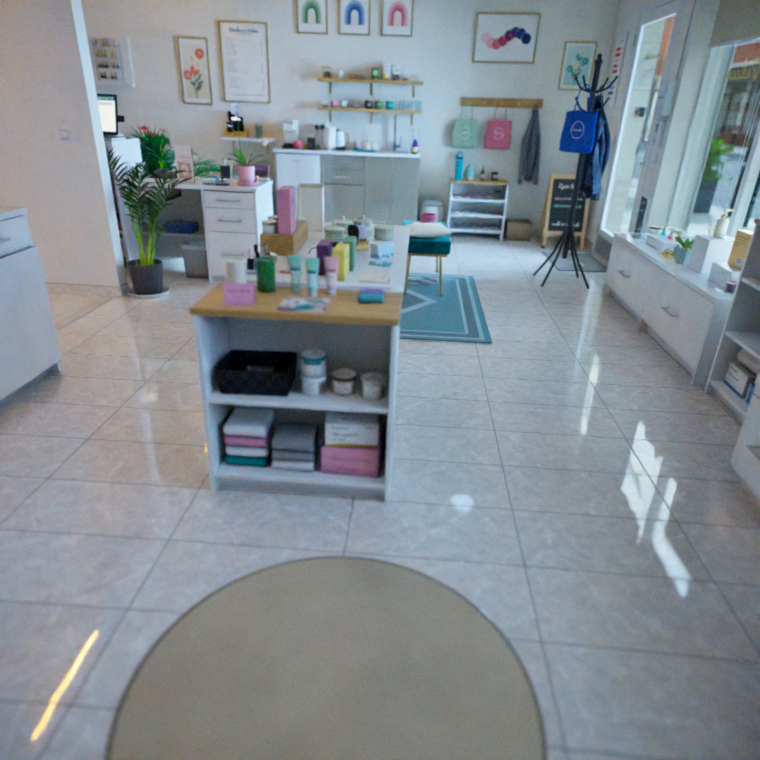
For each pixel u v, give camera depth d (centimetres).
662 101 469.5
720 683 160.4
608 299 483.1
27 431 266.9
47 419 277.2
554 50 634.8
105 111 474.9
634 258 432.0
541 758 139.6
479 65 645.3
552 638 171.3
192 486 232.5
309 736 142.4
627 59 578.4
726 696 157.0
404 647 166.1
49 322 308.5
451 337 391.3
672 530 217.5
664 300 376.6
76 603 178.0
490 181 670.1
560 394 318.4
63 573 188.9
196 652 162.8
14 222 281.1
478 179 685.5
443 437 272.9
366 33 639.5
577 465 255.0
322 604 179.3
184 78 671.0
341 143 668.6
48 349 308.9
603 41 628.5
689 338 340.2
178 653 162.4
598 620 178.0
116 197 477.5
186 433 269.2
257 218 470.1
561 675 160.4
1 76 391.9
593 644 170.0
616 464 256.7
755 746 145.2
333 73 658.7
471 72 648.5
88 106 395.2
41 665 158.8
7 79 392.3
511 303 465.8
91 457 249.2
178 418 281.6
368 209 668.6
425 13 629.2
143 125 663.4
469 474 246.0
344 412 228.0
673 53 472.6
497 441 271.2
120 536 205.2
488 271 555.7
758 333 307.4
